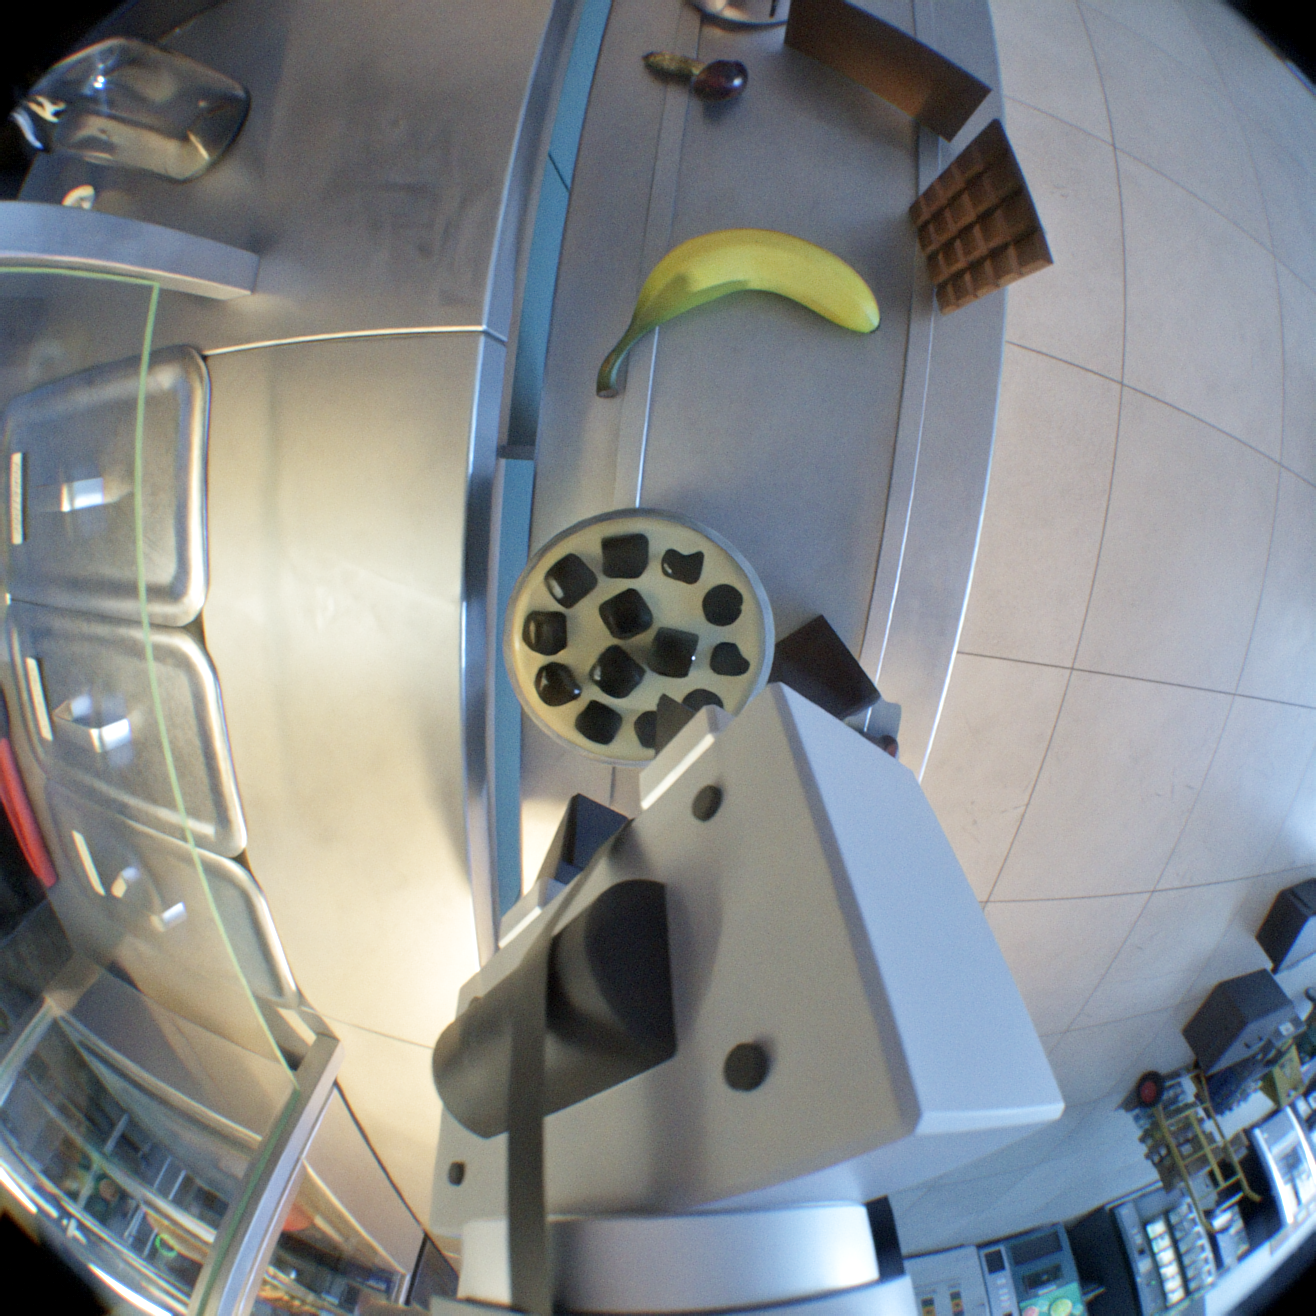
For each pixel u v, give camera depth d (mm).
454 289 251
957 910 81
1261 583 1125
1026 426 1071
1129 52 656
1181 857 1393
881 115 252
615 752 215
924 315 291
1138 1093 1766
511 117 219
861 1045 51
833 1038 54
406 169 228
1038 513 1125
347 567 295
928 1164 54
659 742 148
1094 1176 2247
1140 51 640
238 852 357
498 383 294
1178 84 657
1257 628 1164
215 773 336
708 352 308
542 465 330
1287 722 1244
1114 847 1377
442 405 269
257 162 218
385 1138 492
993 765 1305
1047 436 1074
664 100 257
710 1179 53
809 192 274
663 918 91
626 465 326
